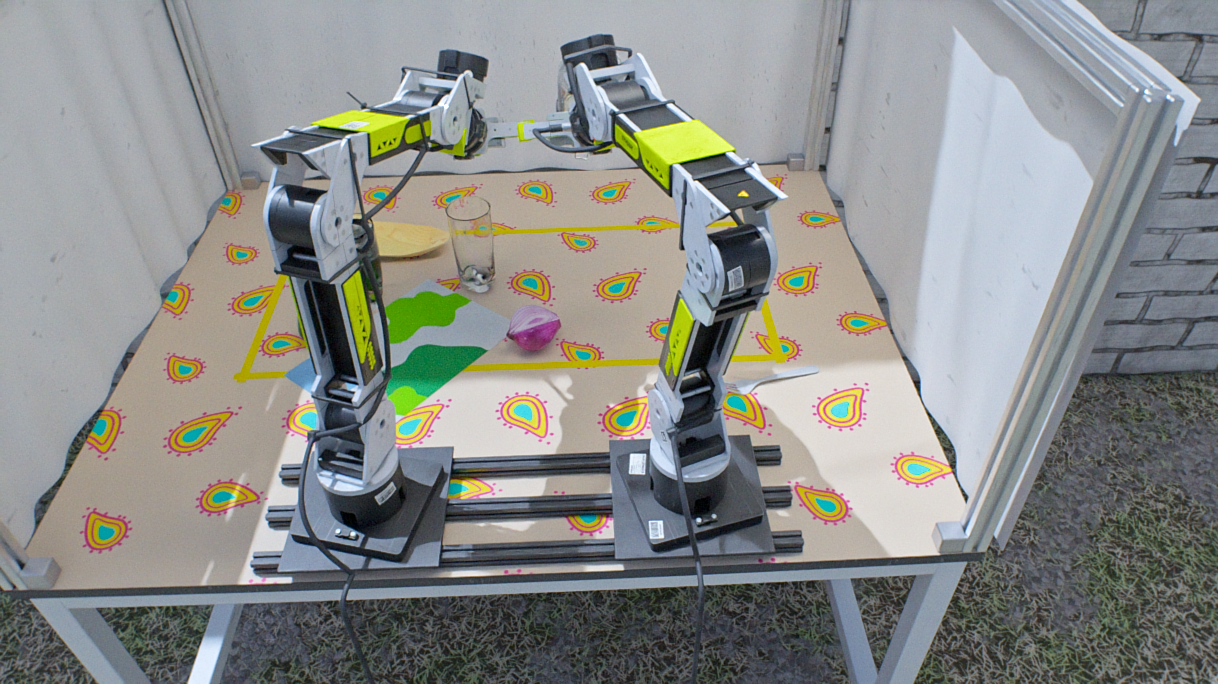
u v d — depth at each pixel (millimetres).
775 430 1176
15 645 1703
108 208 1262
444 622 1742
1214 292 2093
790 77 1621
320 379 938
